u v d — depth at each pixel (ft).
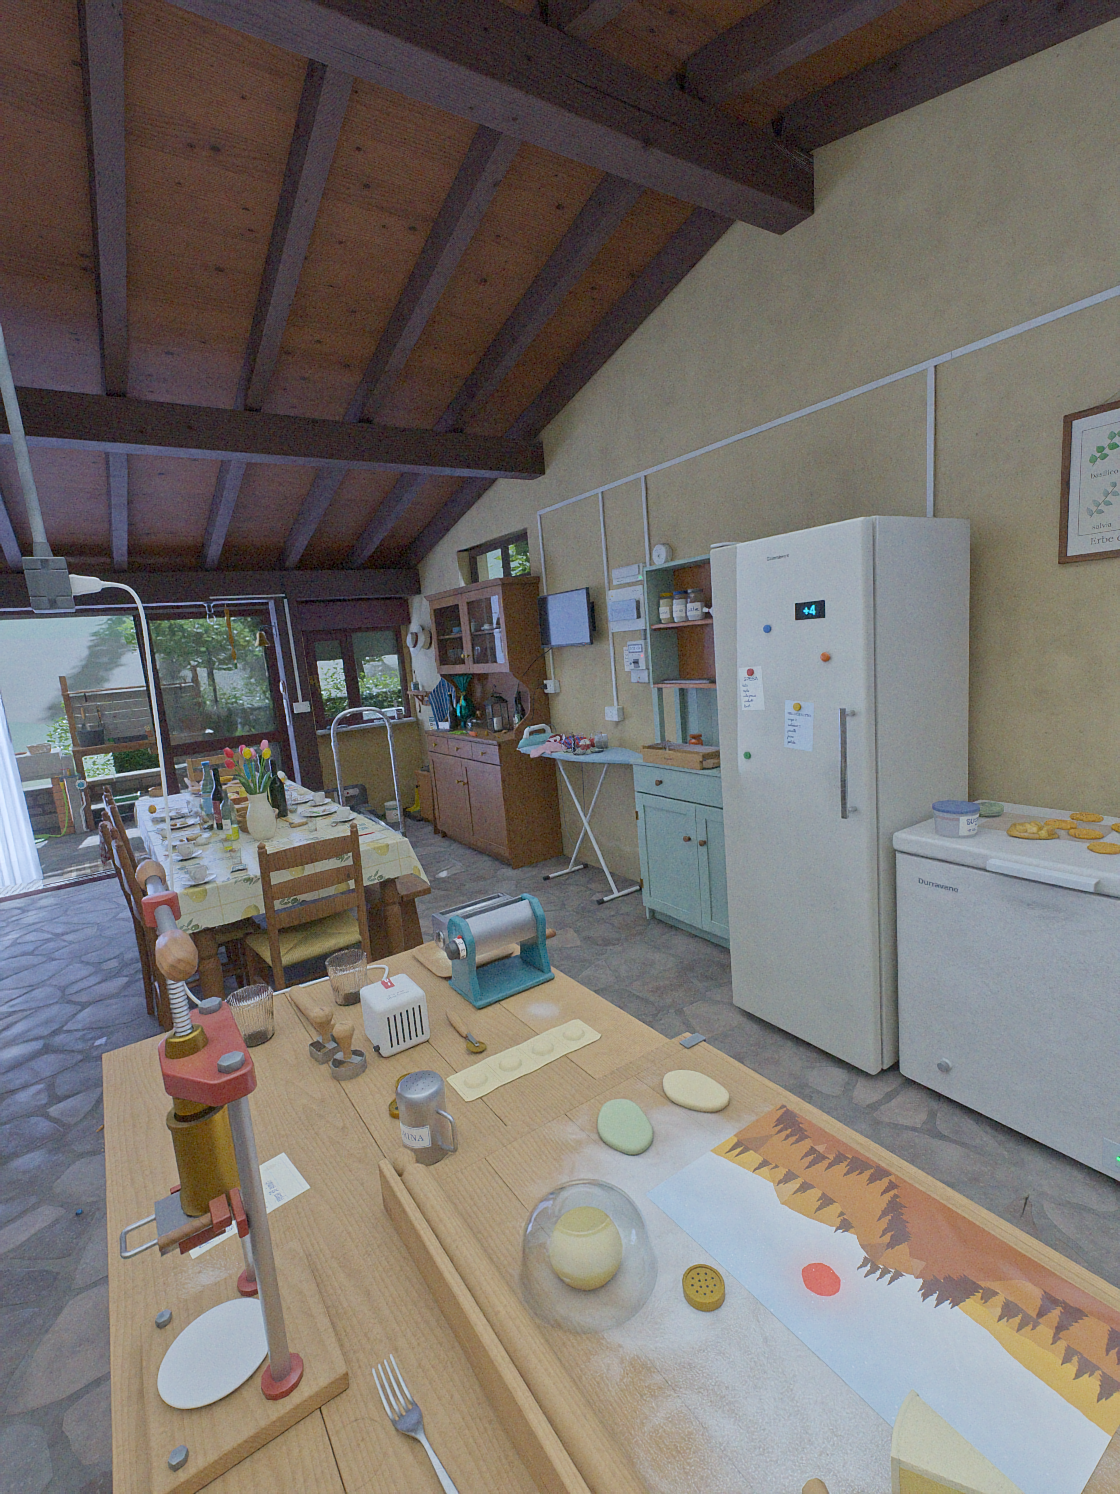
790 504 9.818
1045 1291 2.374
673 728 12.549
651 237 10.327
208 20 6.537
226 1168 2.296
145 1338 2.493
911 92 7.477
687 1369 2.220
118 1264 2.900
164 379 11.074
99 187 7.378
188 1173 2.240
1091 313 6.782
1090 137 6.607
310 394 12.213
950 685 7.639
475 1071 3.946
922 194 7.837
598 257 10.484
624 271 10.898
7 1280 6.066
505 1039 4.251
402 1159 3.070
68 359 10.250
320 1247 2.882
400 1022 4.174
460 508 17.172
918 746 7.382
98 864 19.190
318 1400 2.269
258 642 18.480
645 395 11.809
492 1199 2.951
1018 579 7.631
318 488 15.023
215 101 7.222
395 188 8.615
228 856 9.466
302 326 10.564
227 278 9.408
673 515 11.710
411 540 19.692
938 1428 1.812
